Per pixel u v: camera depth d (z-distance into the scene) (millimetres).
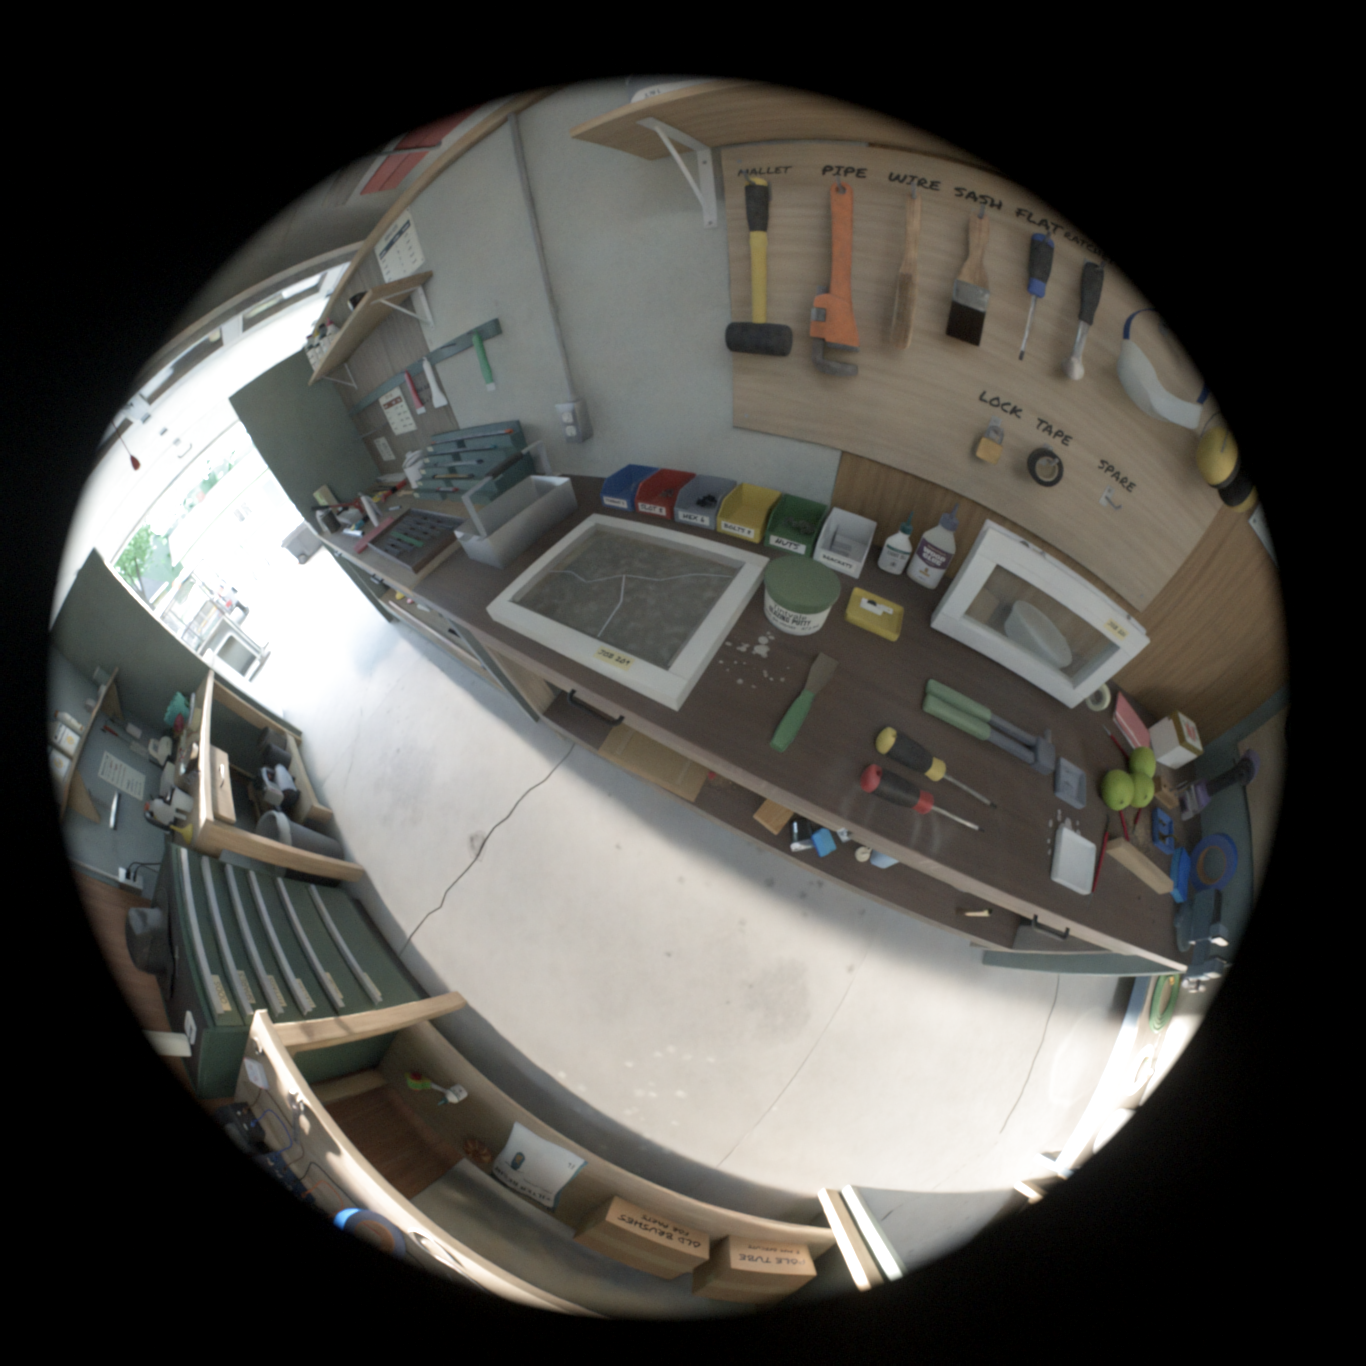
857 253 192
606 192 191
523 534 673
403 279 324
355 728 1610
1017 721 390
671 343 472
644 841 1217
